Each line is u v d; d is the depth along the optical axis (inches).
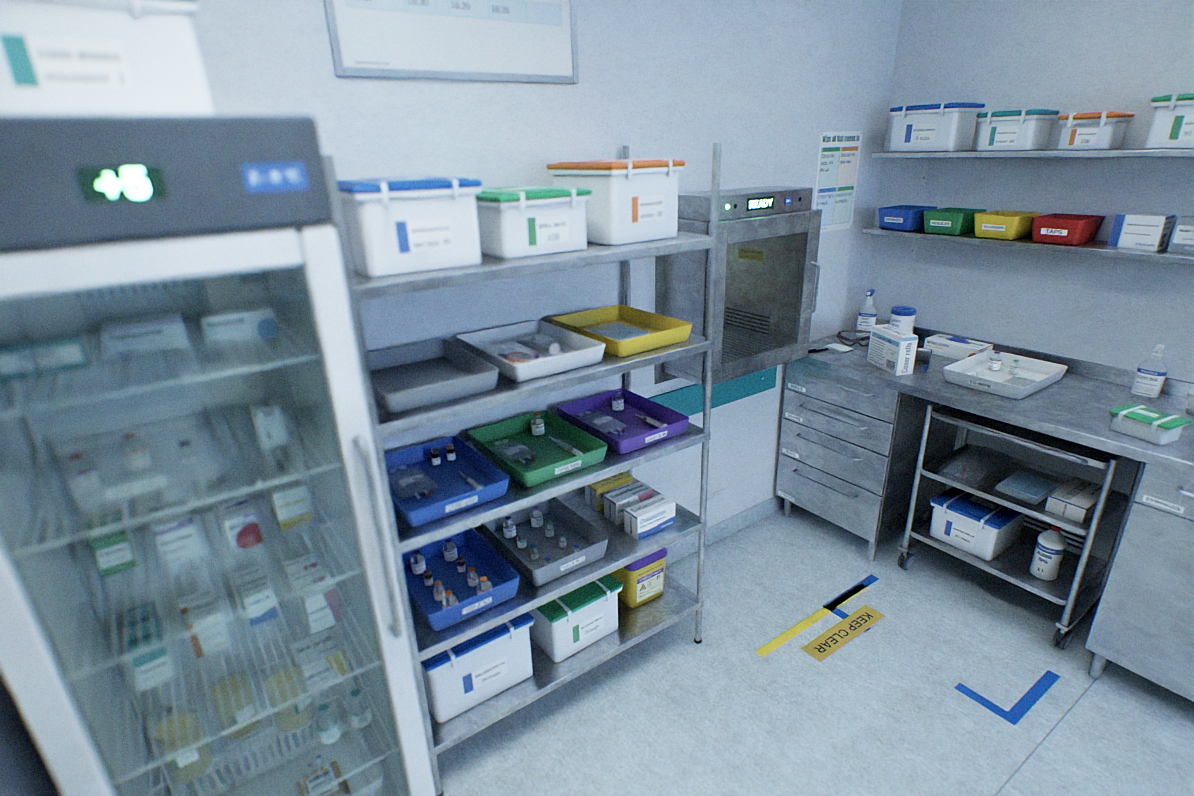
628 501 90.22
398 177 65.86
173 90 42.96
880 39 109.20
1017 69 98.56
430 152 71.43
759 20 92.88
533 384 67.30
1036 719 84.08
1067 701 86.60
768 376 117.54
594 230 72.89
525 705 88.55
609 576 89.36
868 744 81.32
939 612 103.48
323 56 62.83
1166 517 77.30
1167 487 76.50
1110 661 92.91
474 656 76.31
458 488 72.74
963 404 93.26
